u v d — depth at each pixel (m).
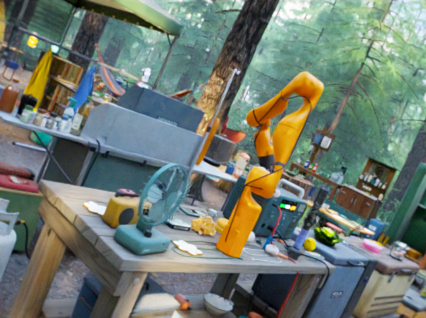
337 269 2.362
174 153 3.113
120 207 1.407
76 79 7.410
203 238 1.728
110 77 8.186
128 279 1.279
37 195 2.623
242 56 6.025
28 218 2.643
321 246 2.399
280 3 35.523
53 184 1.585
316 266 2.045
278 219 1.996
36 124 2.421
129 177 2.974
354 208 9.852
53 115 2.470
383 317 3.157
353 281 2.583
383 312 3.152
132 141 2.838
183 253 1.470
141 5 5.604
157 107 2.912
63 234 1.476
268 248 1.881
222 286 2.441
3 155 4.469
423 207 10.202
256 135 1.973
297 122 1.681
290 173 7.268
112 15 7.355
